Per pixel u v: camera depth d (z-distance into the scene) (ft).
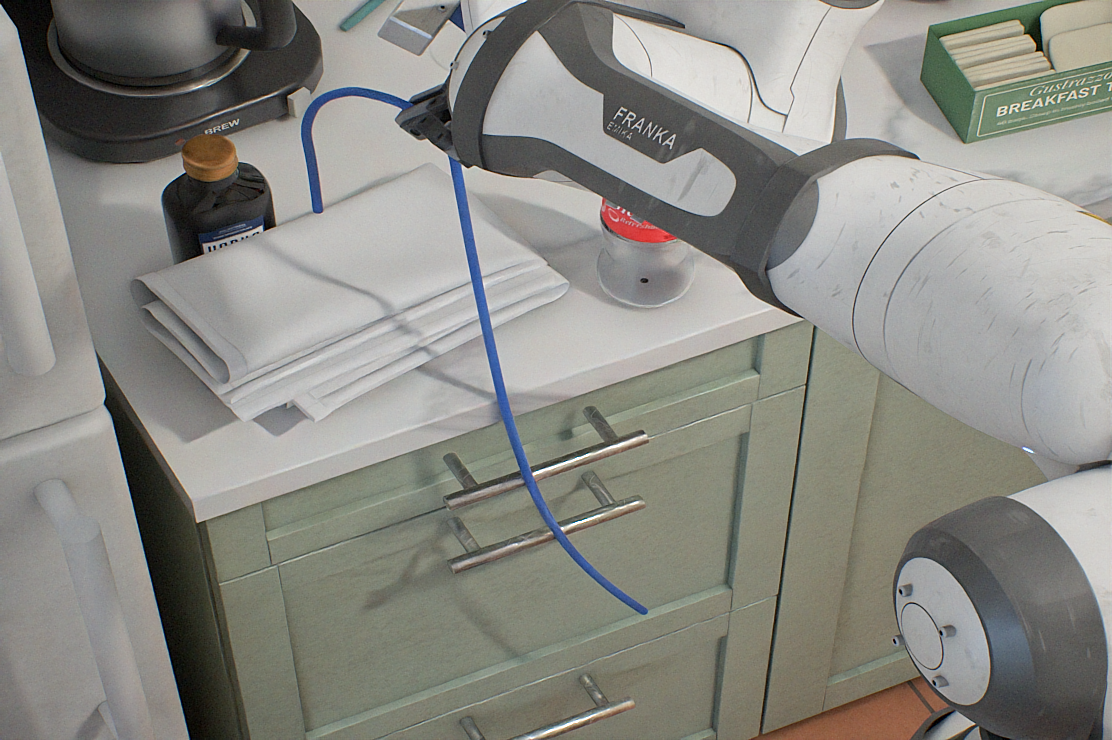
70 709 6.468
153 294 6.244
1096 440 3.906
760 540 7.626
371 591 7.054
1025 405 3.906
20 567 5.914
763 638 8.129
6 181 4.634
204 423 6.275
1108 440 3.906
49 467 5.666
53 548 5.906
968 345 3.967
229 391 6.126
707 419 6.987
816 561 7.866
